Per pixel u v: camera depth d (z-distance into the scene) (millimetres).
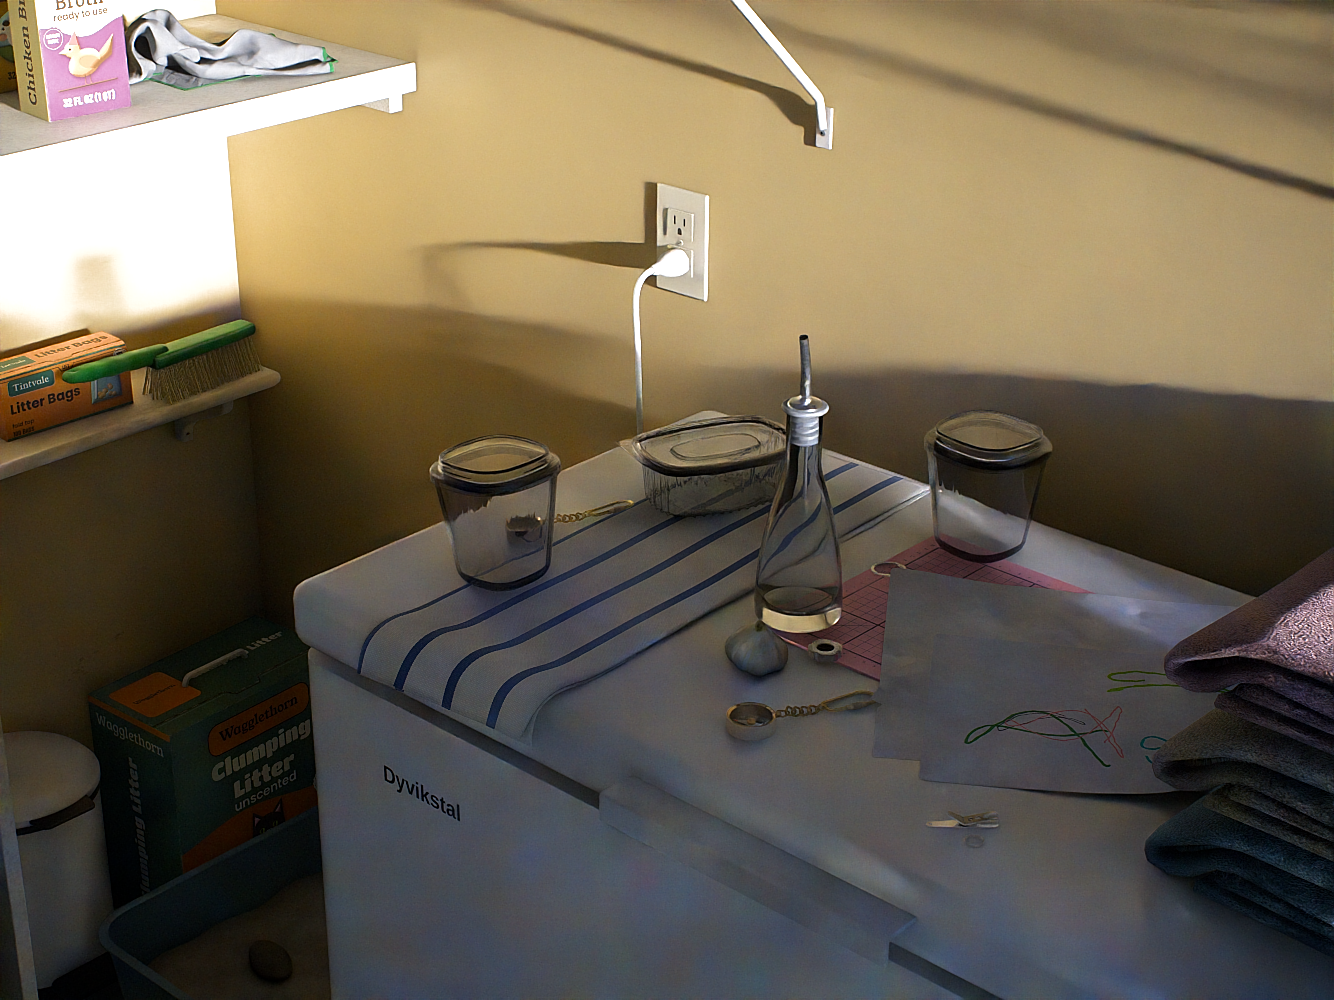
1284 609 1392
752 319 2242
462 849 1801
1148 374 1938
